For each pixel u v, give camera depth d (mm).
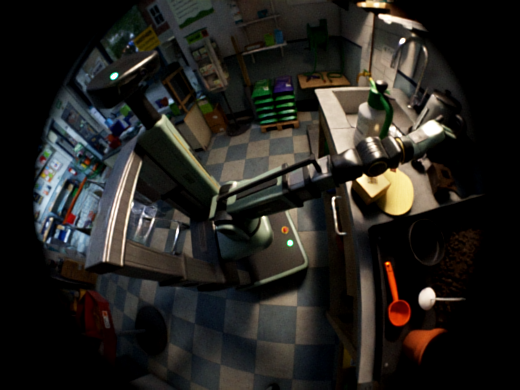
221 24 1237
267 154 1848
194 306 1171
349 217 454
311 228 1289
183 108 1747
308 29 1121
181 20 1130
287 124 1920
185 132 1916
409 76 539
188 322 1099
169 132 405
